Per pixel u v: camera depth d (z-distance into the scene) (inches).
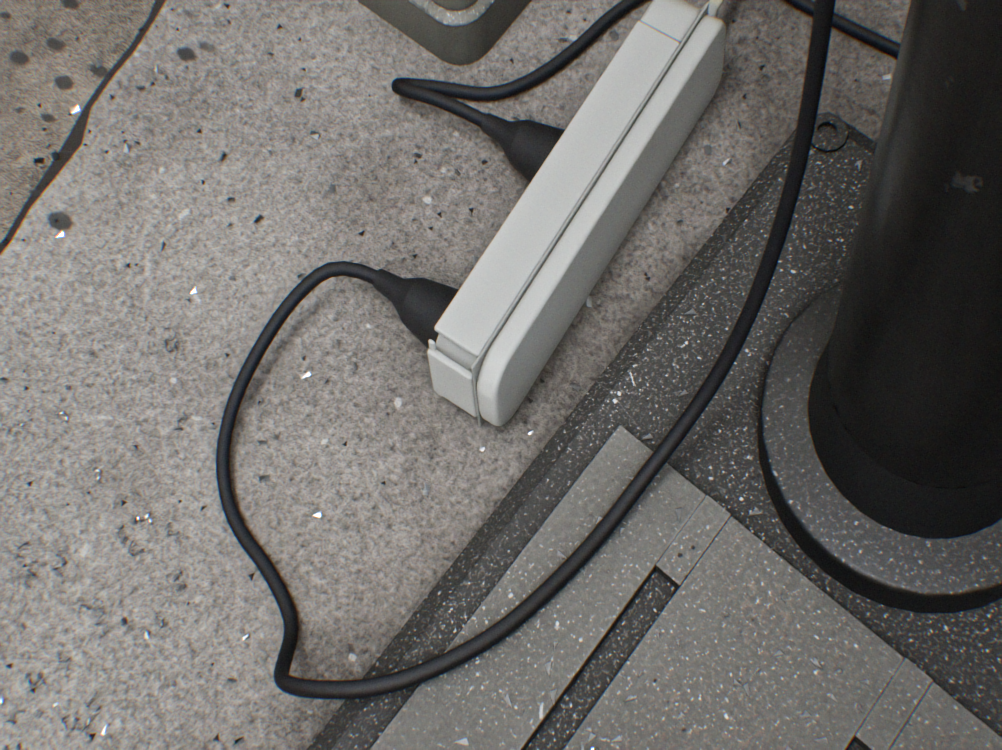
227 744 30.30
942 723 27.25
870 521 28.25
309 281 33.50
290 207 35.65
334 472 32.69
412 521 32.11
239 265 35.04
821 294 30.55
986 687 27.73
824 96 36.20
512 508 29.75
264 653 31.06
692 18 34.68
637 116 33.65
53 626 31.55
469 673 28.07
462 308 31.73
